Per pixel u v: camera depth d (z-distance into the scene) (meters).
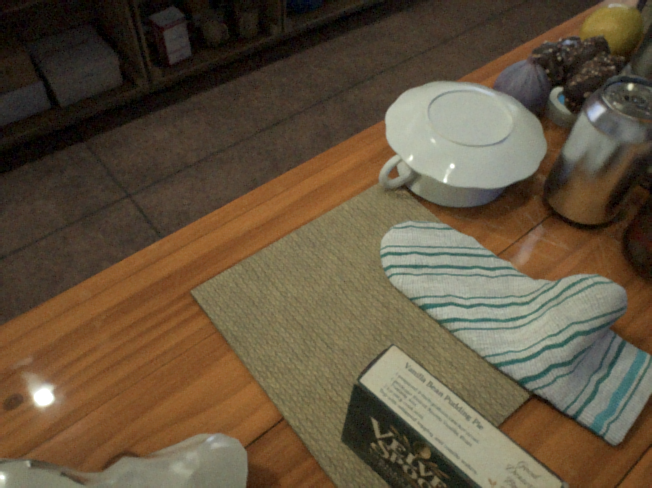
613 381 0.385
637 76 0.422
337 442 0.358
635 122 0.395
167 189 1.542
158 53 1.787
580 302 0.379
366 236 0.463
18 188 1.524
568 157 0.447
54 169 1.573
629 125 0.398
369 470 0.348
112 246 1.415
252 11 1.904
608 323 0.377
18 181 1.540
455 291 0.422
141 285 0.429
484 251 0.447
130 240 1.429
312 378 0.384
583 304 0.377
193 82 1.838
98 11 1.766
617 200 0.449
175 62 1.792
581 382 0.380
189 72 1.832
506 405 0.377
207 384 0.382
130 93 1.723
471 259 0.441
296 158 1.635
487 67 0.621
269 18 1.944
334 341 0.402
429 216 0.479
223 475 0.312
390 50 1.992
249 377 0.386
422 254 0.442
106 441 0.356
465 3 2.209
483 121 0.473
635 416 0.370
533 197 0.501
